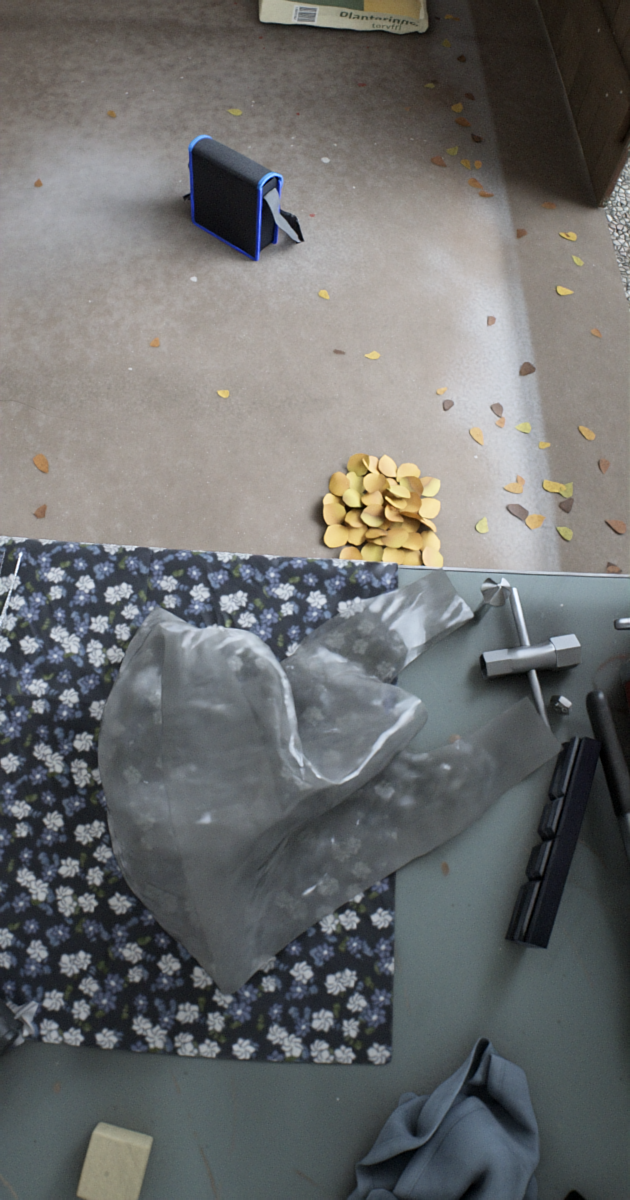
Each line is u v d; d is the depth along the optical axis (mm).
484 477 1741
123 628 689
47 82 2357
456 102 2357
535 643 691
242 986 555
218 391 1826
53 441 1757
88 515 1676
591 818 619
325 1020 544
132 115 2282
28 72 2382
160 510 1686
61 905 579
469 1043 537
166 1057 530
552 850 576
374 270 2014
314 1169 495
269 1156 499
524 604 708
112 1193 464
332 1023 543
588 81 2204
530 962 565
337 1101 517
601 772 637
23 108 2295
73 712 653
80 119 2271
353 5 2445
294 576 714
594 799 626
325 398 1827
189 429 1780
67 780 626
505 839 611
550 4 2524
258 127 2266
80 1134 502
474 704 665
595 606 708
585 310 1977
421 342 1910
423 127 2291
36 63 2405
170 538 1656
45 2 2579
